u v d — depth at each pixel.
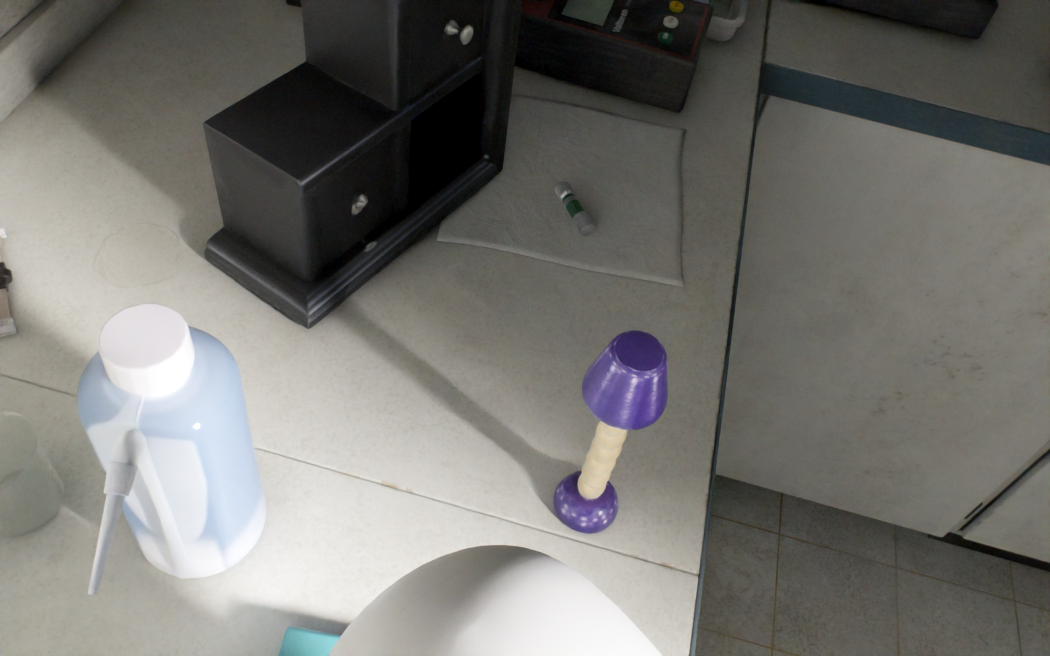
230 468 0.454
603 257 0.721
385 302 0.667
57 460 0.557
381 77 0.610
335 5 0.595
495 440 0.604
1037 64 0.987
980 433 1.301
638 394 0.452
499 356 0.649
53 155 0.720
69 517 0.536
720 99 0.876
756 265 1.167
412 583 0.223
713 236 0.754
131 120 0.757
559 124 0.820
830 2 0.999
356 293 0.669
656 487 0.597
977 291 1.110
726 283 0.722
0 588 0.505
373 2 0.570
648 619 0.539
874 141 0.990
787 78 0.932
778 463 1.475
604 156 0.800
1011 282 1.087
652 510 0.586
